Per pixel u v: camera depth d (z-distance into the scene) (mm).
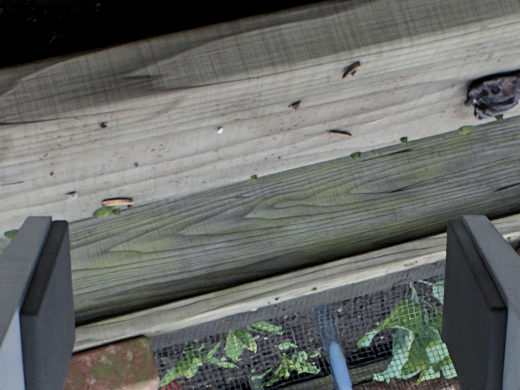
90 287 1727
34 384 148
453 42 584
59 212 639
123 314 1729
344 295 1871
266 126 613
